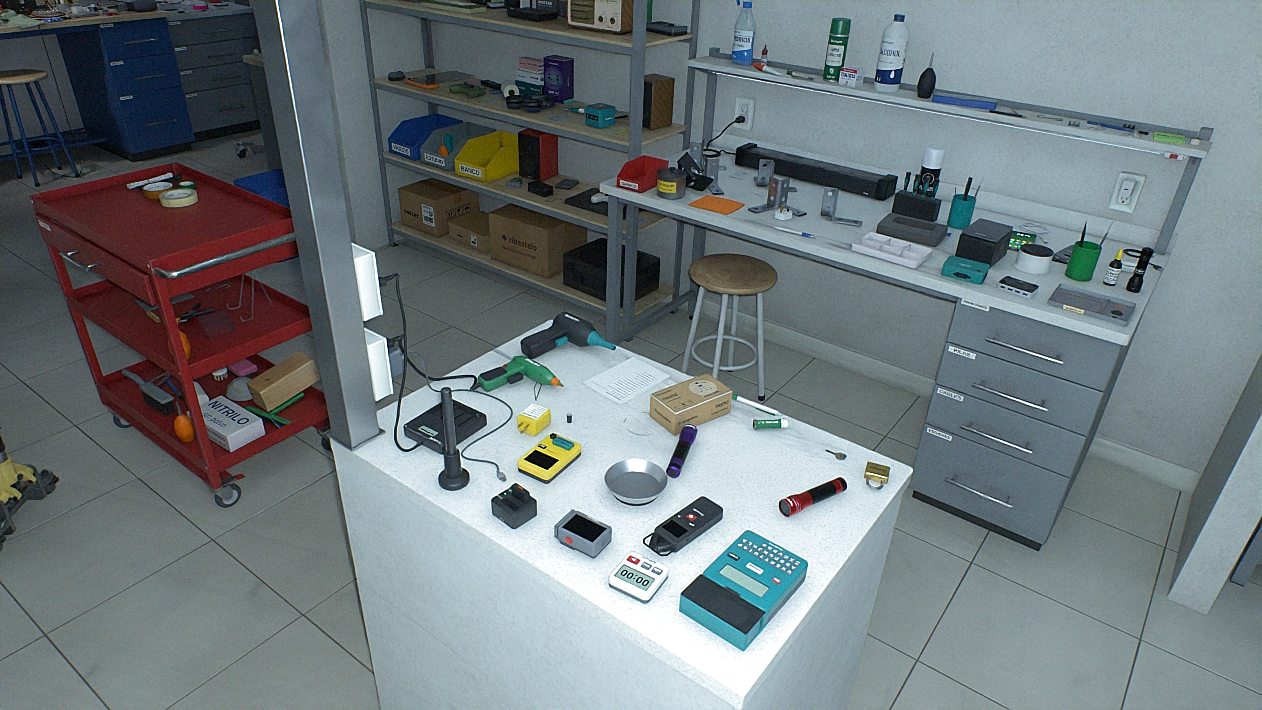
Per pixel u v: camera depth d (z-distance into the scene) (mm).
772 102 3156
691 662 1076
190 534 2457
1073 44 2482
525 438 1488
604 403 1594
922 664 2132
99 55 5073
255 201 2539
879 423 3074
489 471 1403
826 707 1538
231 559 2375
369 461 1416
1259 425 2042
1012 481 2407
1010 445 2320
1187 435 2712
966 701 2040
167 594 2254
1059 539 2558
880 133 2947
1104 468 2879
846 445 1500
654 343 3544
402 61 4070
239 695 1989
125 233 2312
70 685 1999
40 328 3487
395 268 4118
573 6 3163
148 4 5130
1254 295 2448
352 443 1437
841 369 3405
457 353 3419
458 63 4111
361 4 3752
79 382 3141
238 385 2766
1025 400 2288
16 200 4752
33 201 2456
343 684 2025
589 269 3589
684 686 1106
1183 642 2221
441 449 1431
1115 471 2866
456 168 3847
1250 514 2134
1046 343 2192
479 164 3973
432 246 4142
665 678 1126
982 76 2670
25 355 3297
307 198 1211
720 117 3320
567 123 3348
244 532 2470
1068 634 2233
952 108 2574
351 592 2281
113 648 2095
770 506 1348
